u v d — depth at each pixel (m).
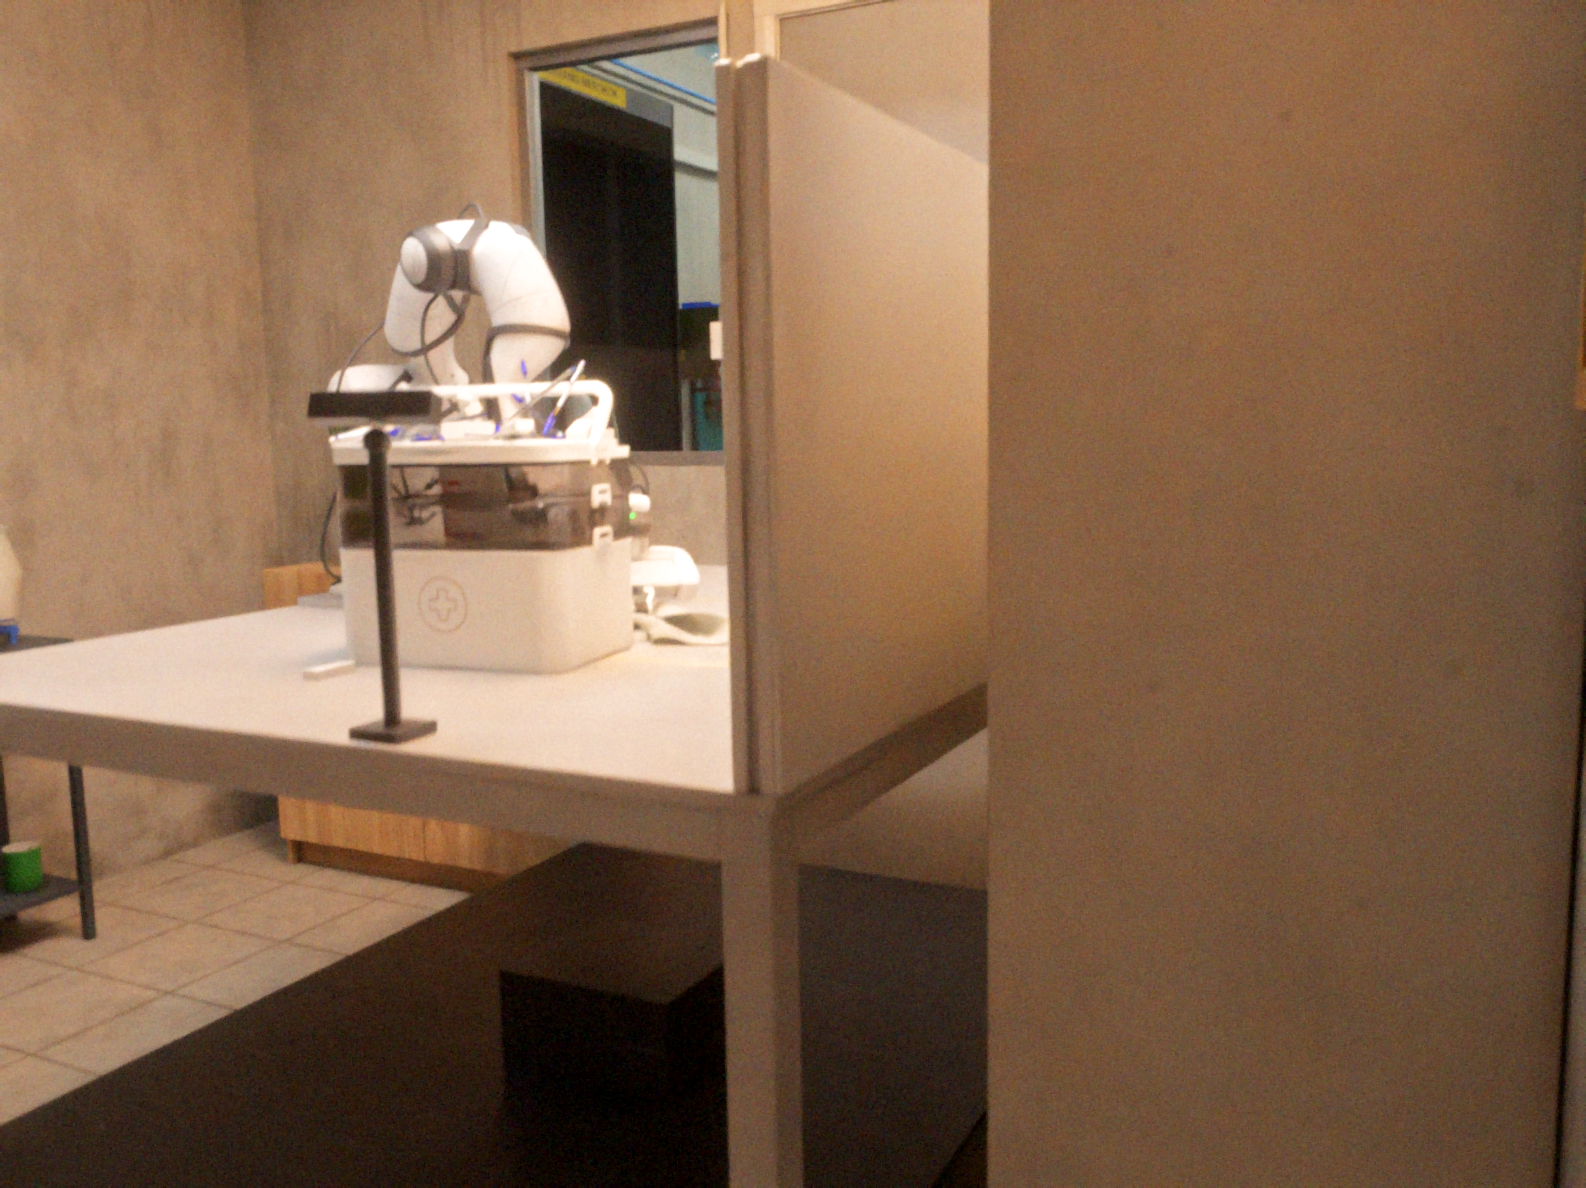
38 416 3.272
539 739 1.266
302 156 3.728
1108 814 1.057
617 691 1.489
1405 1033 0.977
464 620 1.626
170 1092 1.864
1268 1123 1.030
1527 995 0.937
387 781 1.260
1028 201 1.027
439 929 2.455
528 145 3.429
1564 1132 0.923
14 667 1.716
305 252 3.766
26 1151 1.717
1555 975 0.928
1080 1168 1.104
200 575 3.713
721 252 1.023
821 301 1.085
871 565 1.199
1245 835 1.011
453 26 3.446
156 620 3.592
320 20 3.641
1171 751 1.029
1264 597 0.984
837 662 1.142
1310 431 0.957
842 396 1.129
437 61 3.482
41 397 3.277
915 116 2.927
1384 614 0.949
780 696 1.048
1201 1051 1.047
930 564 1.333
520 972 1.906
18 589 2.922
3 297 3.182
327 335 3.766
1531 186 0.878
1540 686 0.911
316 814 3.473
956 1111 1.774
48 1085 2.378
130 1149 1.717
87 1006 2.705
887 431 1.220
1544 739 0.914
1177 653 1.018
